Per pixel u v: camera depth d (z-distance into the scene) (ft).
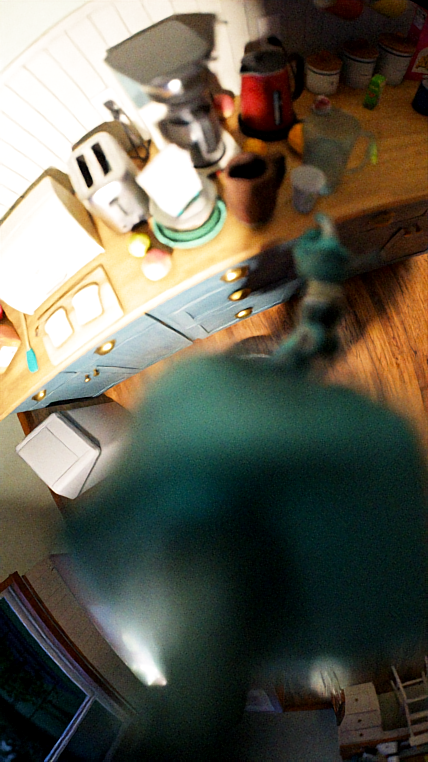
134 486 0.339
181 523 0.326
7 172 1.358
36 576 5.711
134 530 0.357
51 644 5.461
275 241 1.657
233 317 3.910
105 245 2.108
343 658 0.297
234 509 0.296
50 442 3.763
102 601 0.441
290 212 1.502
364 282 3.472
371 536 0.244
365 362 3.904
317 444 0.245
